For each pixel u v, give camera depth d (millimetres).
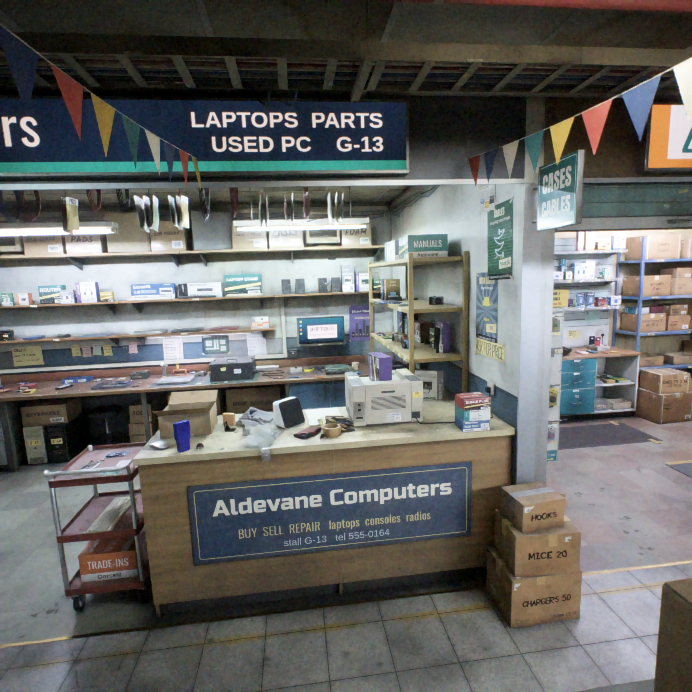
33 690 1952
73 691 1940
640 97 1142
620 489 3525
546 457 2438
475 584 2514
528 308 2272
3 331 4523
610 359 5537
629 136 2204
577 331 5514
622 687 301
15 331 4726
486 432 2373
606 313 5521
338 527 2373
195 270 4859
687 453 4149
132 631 2262
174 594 2324
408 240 3001
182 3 1311
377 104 1973
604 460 4063
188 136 1898
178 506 2256
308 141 1961
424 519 2429
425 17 1427
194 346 4980
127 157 1881
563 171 1917
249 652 2110
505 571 2217
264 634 2214
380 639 2158
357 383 2510
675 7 1219
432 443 2376
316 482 2319
